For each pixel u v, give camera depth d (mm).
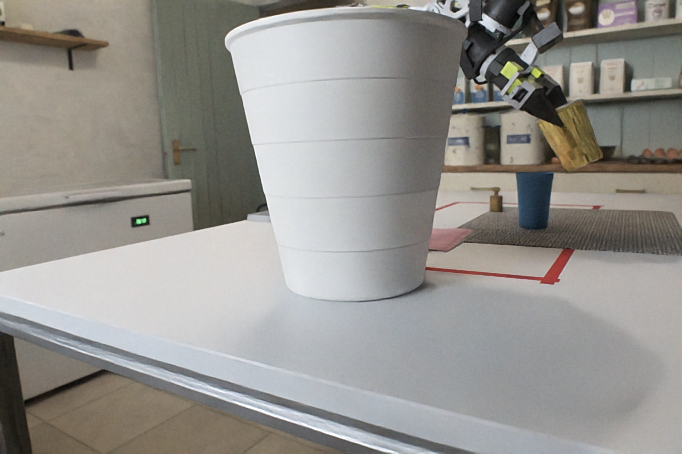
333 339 421
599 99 2345
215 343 421
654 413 285
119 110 2961
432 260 692
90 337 501
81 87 2758
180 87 3135
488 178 2433
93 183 2621
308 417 384
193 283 619
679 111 2341
